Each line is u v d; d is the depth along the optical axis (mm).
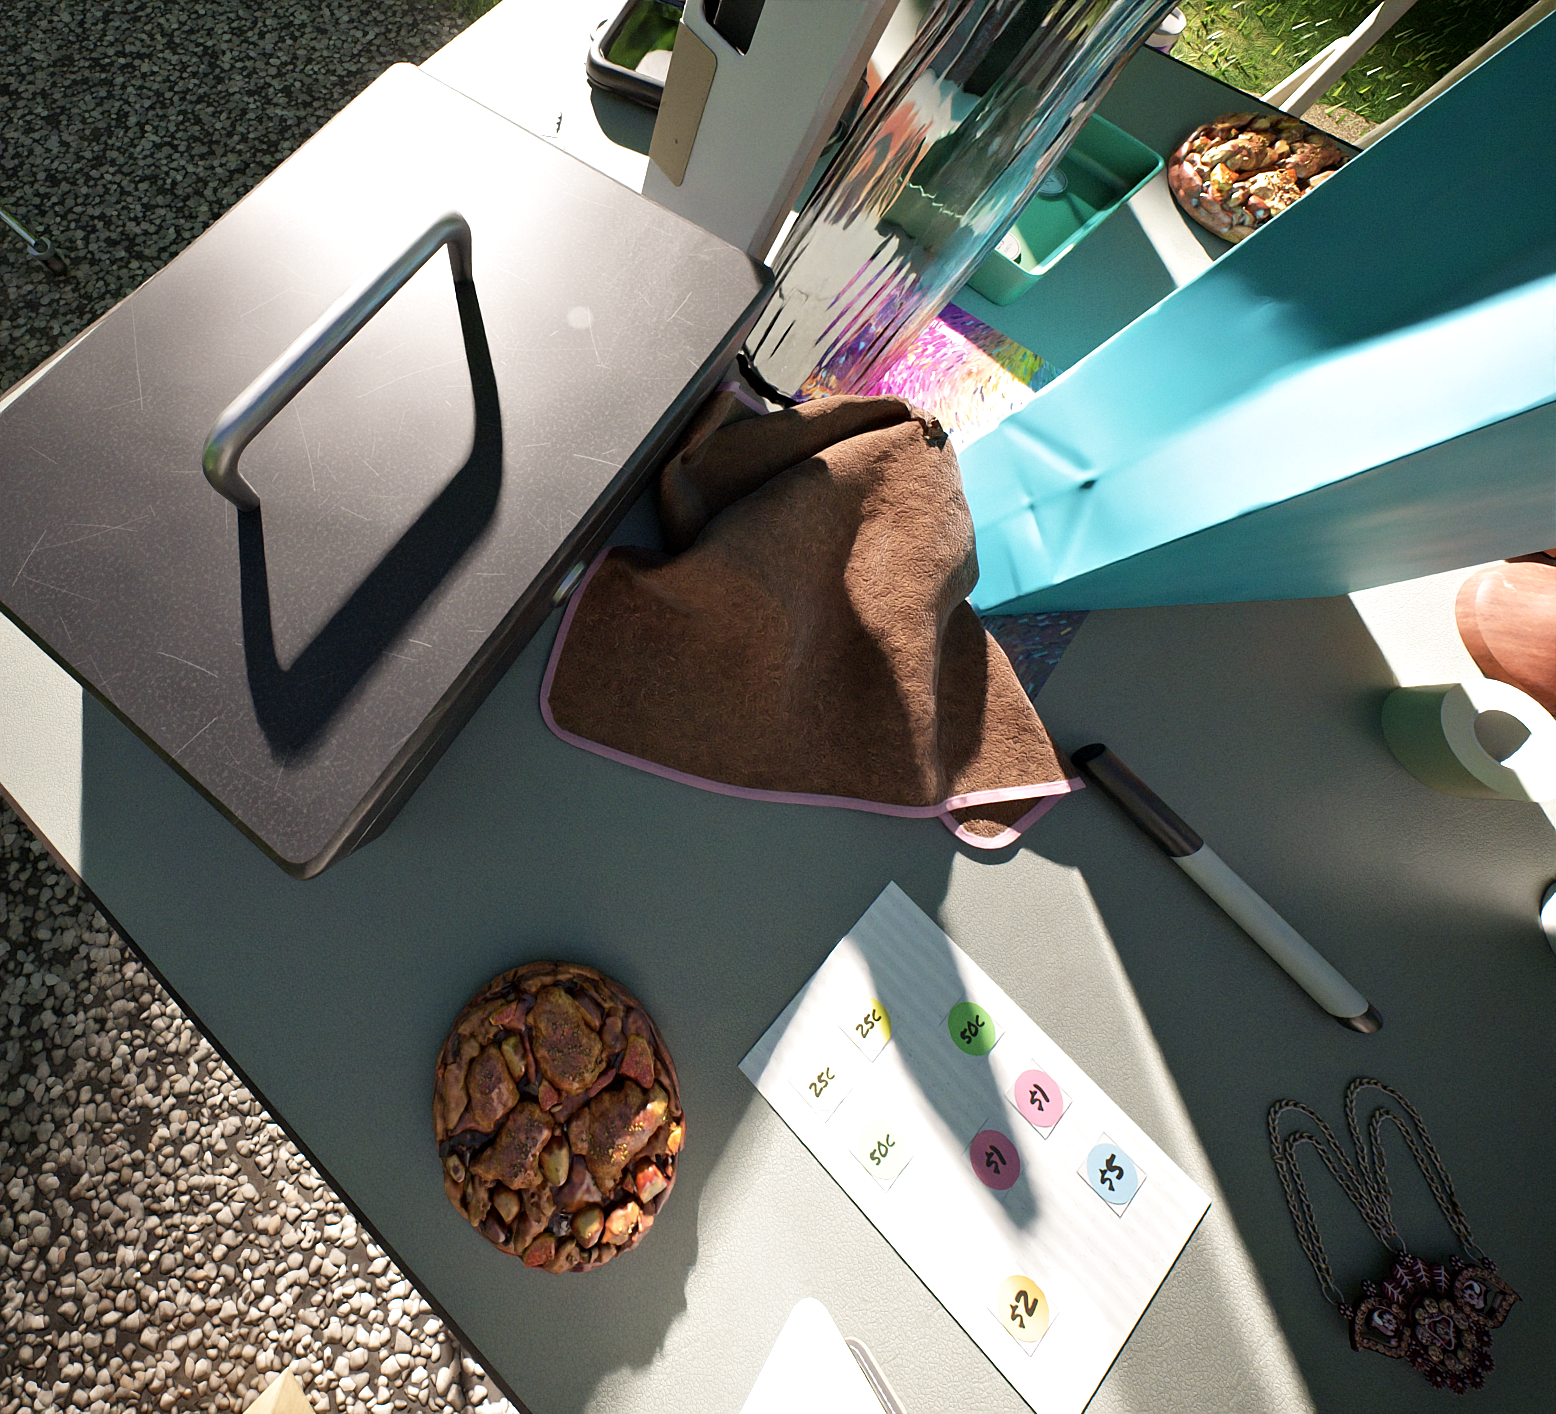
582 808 277
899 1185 236
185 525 210
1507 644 286
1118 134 359
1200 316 198
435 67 410
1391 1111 242
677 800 277
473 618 200
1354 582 275
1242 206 356
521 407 222
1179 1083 246
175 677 195
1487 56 836
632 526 316
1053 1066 247
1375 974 256
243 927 264
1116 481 228
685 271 239
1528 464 159
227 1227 797
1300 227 173
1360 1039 250
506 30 420
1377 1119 241
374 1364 757
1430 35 1389
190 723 191
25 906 906
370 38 1422
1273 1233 232
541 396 224
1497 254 144
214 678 195
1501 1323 221
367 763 187
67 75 1394
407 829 275
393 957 260
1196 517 203
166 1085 841
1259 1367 221
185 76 1391
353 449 218
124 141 1336
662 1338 224
